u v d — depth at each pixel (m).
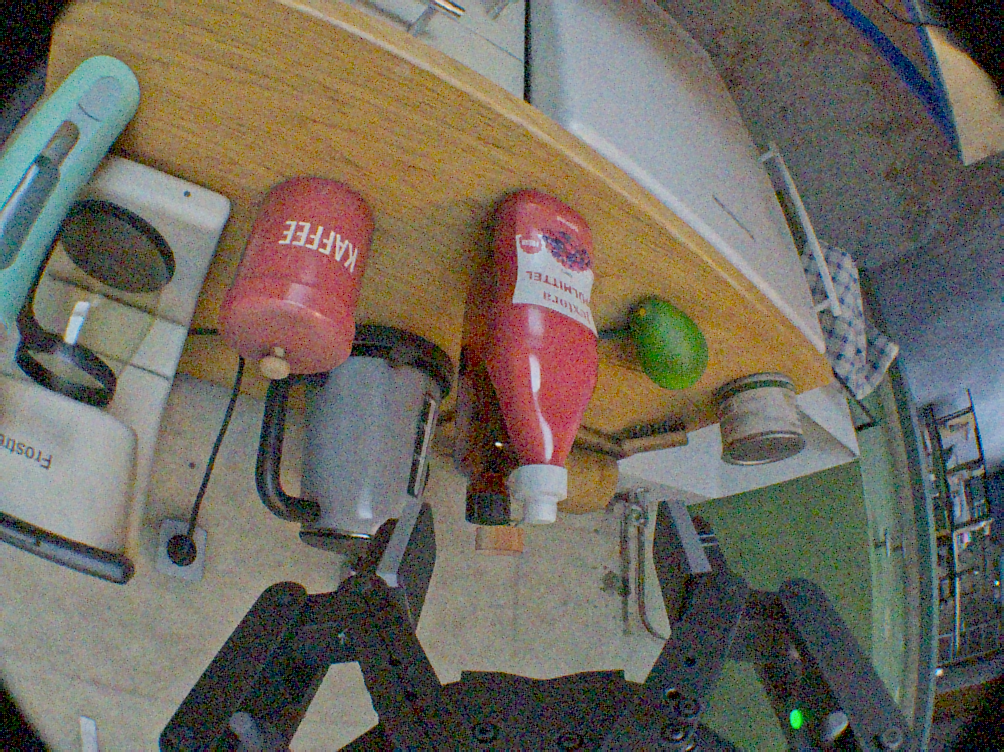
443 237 0.417
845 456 0.971
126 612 0.511
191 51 0.234
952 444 3.441
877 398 1.383
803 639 0.086
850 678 0.072
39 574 0.439
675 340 0.458
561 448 0.305
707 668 0.079
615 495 1.178
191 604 0.579
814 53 0.903
